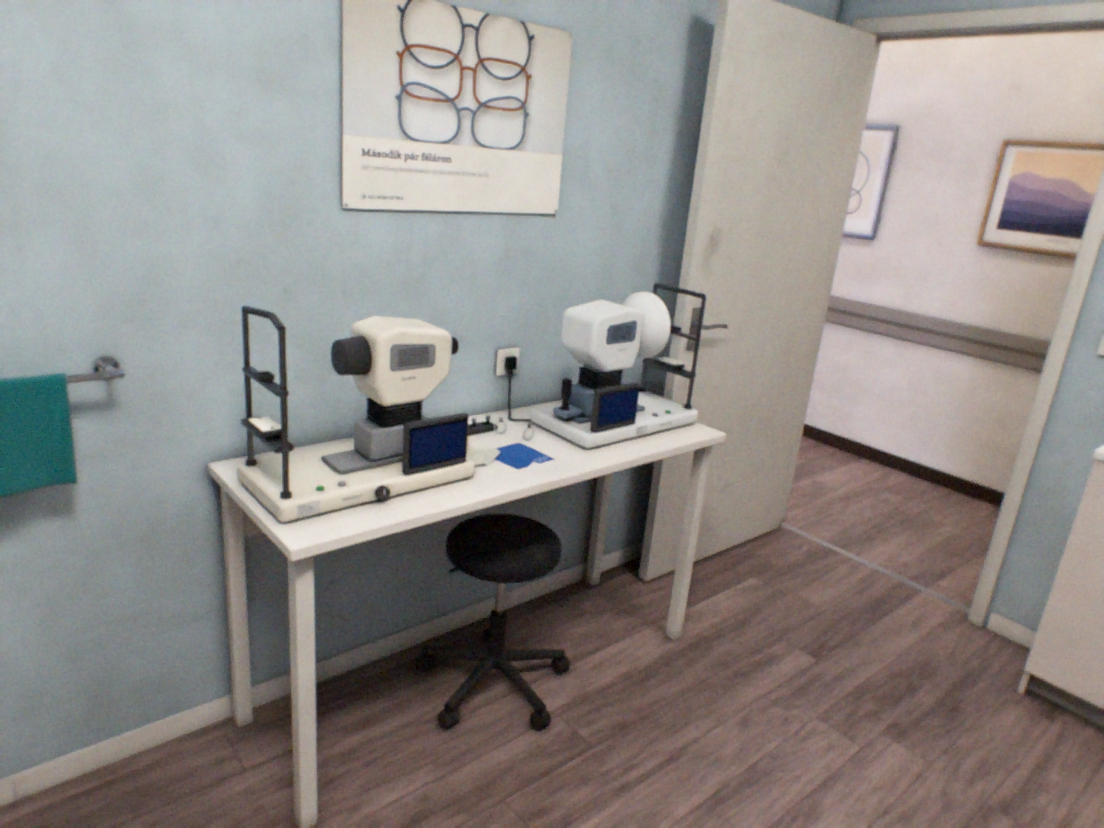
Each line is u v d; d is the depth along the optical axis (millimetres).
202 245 1698
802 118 2714
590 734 2153
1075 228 3553
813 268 3046
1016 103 3671
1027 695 2495
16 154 1437
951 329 4030
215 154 1661
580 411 2218
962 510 3902
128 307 1638
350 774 1944
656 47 2394
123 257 1604
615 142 2400
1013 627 2787
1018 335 3797
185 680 1984
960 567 3307
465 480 1882
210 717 2057
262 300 1822
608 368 2182
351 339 1694
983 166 3819
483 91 2032
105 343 1630
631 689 2353
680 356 2676
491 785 1950
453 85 1970
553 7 2107
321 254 1883
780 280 2926
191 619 1945
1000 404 3918
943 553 3420
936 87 3931
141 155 1570
